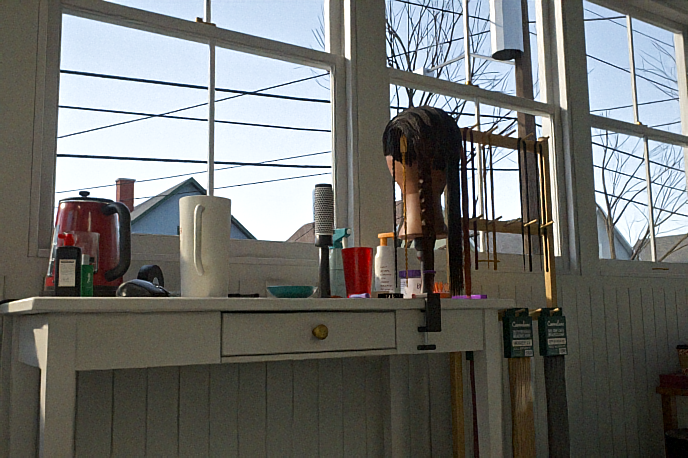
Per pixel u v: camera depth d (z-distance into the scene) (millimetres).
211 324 1287
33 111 1614
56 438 1113
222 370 1790
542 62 2784
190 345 1260
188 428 1723
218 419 1768
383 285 1962
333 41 2208
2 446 1494
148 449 1663
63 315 1140
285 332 1370
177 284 1751
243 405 1810
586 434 2530
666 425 2701
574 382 2527
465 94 2462
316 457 1910
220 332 1296
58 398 1121
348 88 2150
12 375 1450
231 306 1273
